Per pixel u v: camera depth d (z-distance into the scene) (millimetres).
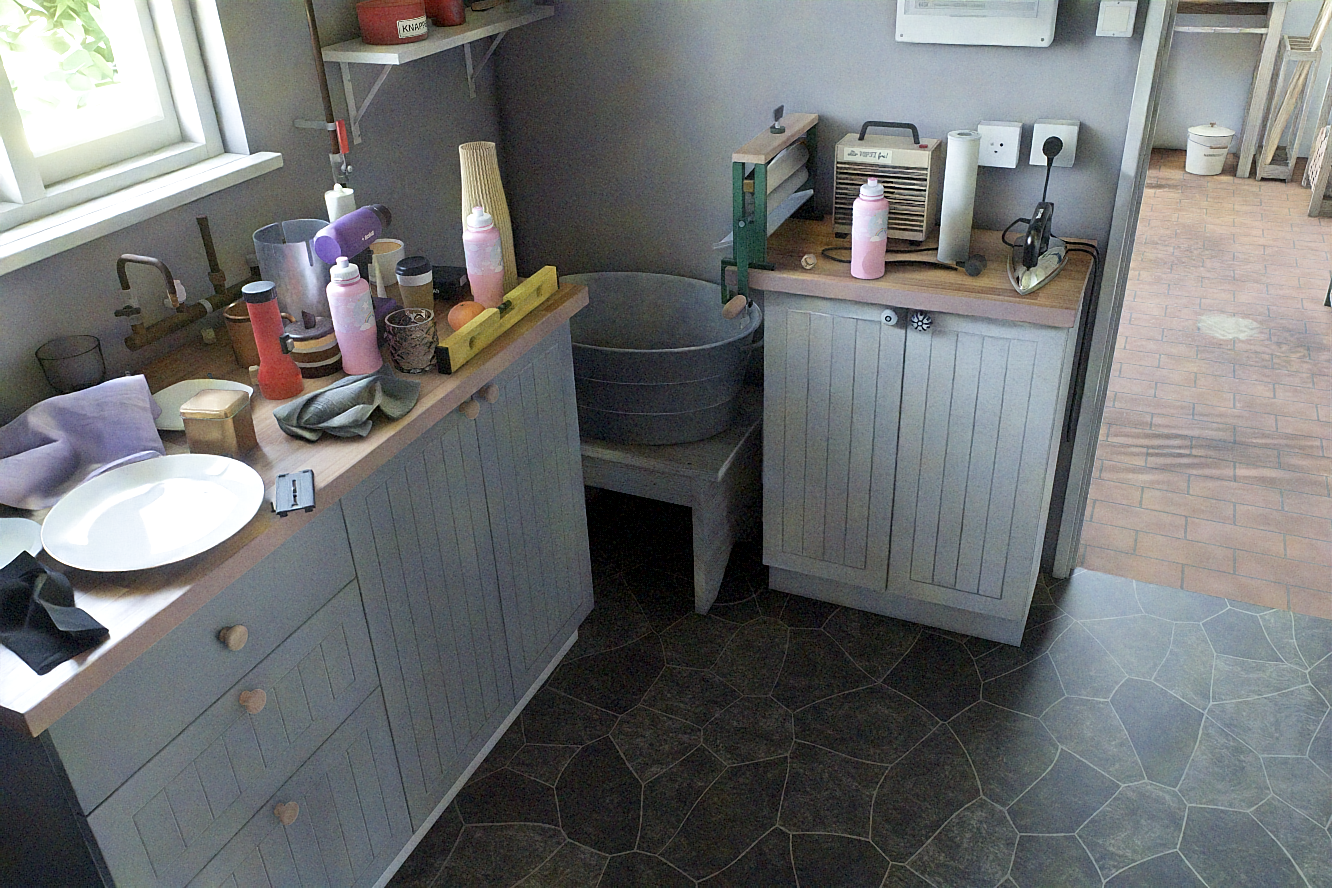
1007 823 2042
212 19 1900
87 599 1295
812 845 2017
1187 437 3251
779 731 2272
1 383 1642
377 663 1741
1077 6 2094
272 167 2000
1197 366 3655
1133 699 2311
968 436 2215
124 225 1733
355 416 1624
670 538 2901
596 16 2507
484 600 2018
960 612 2489
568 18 2538
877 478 2351
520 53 2631
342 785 1710
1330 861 1941
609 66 2552
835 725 2280
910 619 2557
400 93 2371
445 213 2597
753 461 2753
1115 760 2166
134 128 1908
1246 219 4907
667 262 2734
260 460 1569
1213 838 1994
